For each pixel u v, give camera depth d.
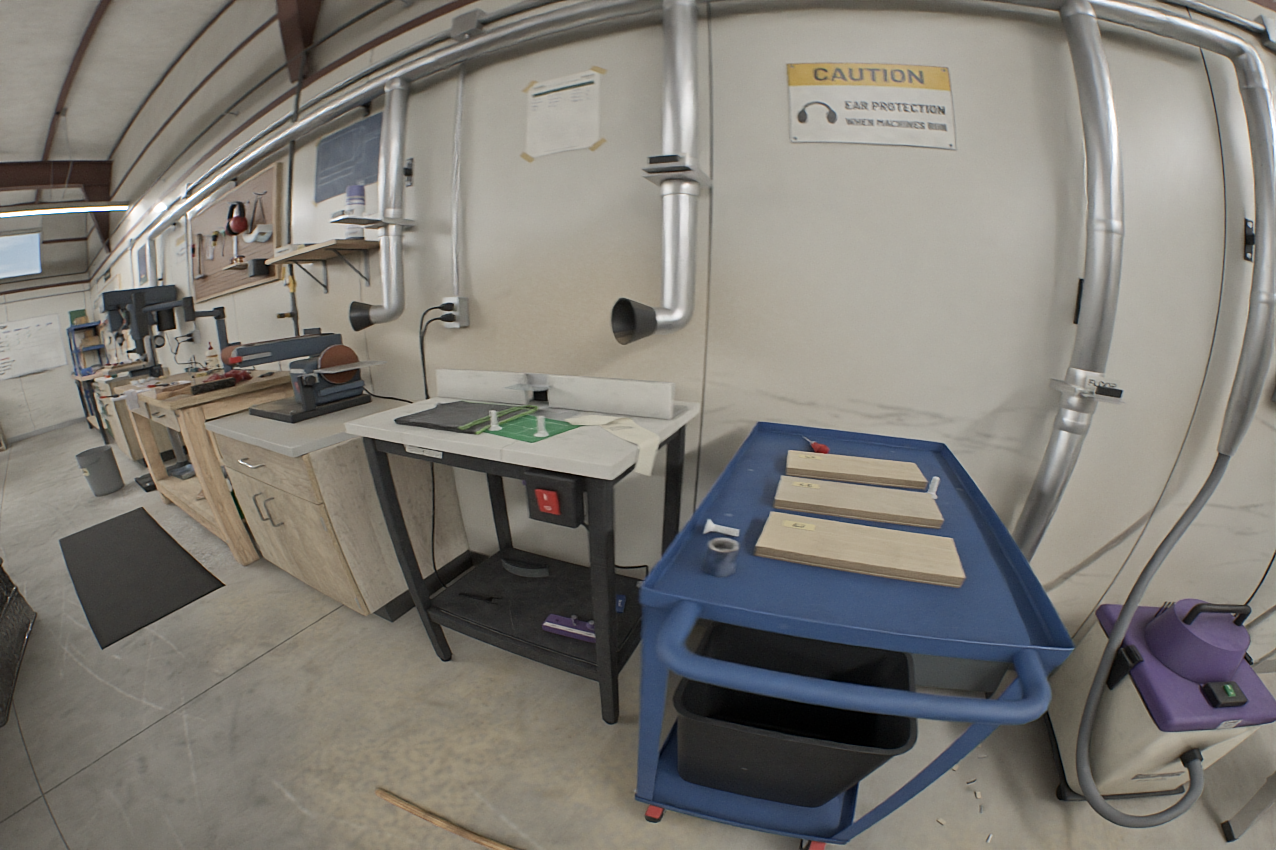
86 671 0.743
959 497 0.655
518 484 1.449
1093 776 0.493
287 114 1.210
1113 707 0.556
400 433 0.796
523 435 0.774
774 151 0.814
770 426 1.017
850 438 0.957
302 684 0.991
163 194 1.915
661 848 0.628
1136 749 0.432
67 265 3.258
